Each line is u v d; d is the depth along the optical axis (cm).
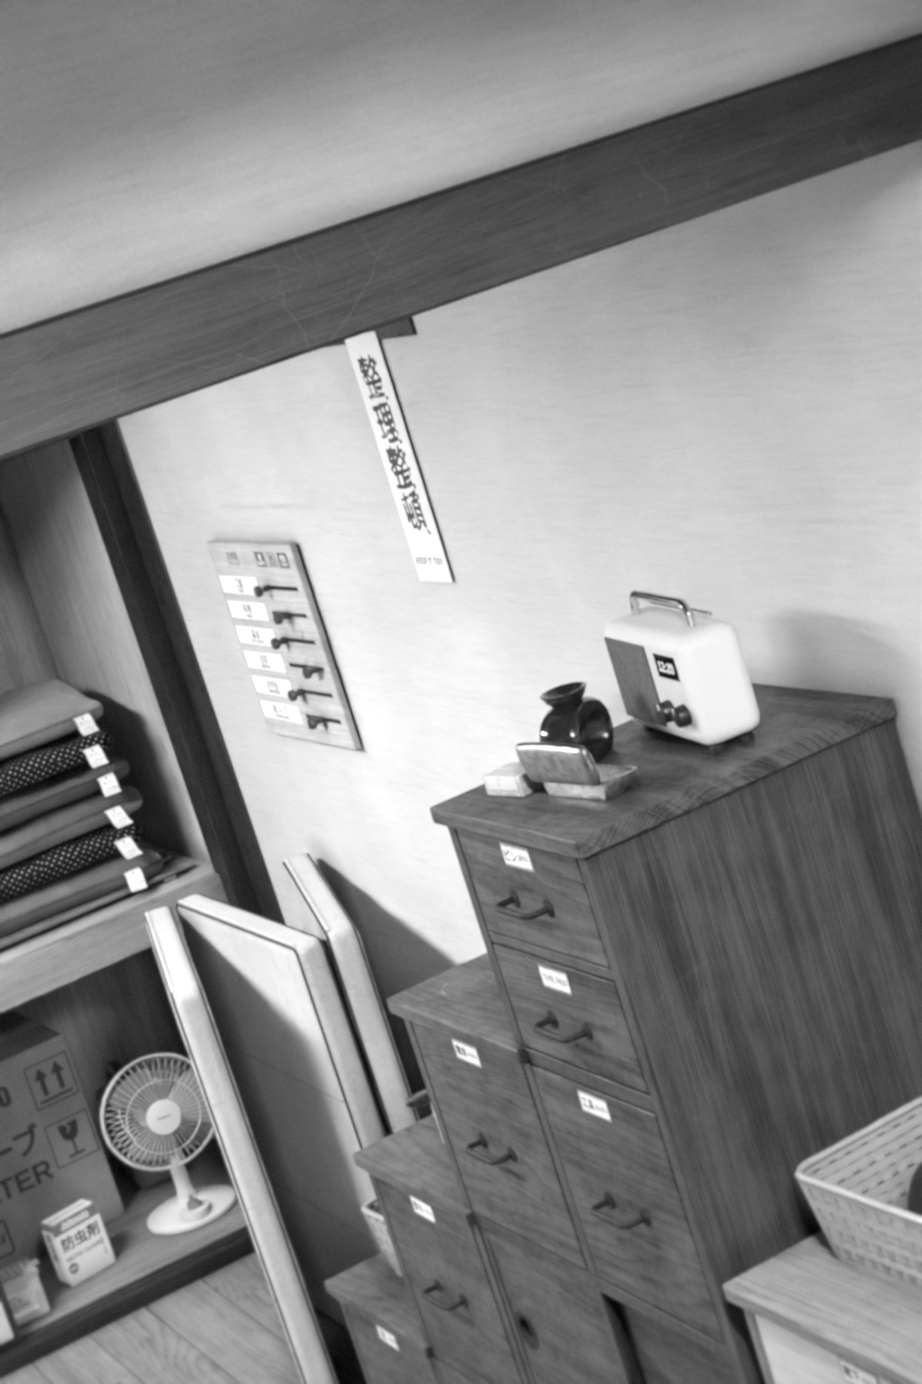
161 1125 584.2
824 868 321.5
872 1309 296.9
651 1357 350.9
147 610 554.8
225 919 494.3
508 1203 369.8
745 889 316.6
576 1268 356.4
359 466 439.9
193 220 232.8
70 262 228.1
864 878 324.2
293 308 234.5
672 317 337.0
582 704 335.0
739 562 344.4
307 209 237.6
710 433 339.1
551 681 405.9
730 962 316.3
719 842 314.6
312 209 237.8
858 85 259.6
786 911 319.4
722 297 325.1
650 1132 318.7
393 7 240.2
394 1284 449.9
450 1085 373.0
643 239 336.2
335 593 469.3
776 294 314.6
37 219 226.6
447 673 439.2
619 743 341.7
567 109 248.7
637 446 356.7
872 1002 325.9
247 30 234.0
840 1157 313.1
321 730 494.4
